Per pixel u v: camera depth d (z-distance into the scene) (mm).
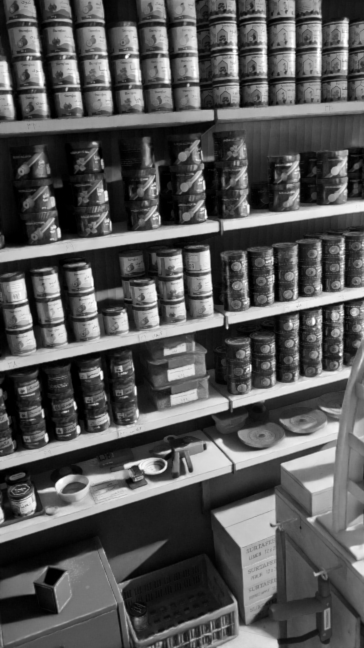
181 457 1937
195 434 2092
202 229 1603
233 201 1637
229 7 1474
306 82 1634
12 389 1558
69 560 1965
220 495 2283
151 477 1843
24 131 1352
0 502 1660
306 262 1805
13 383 1544
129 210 1551
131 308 1705
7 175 1637
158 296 1727
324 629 1169
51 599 1726
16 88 1370
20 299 1475
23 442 1609
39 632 1681
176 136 1532
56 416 1613
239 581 2101
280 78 1592
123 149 1499
